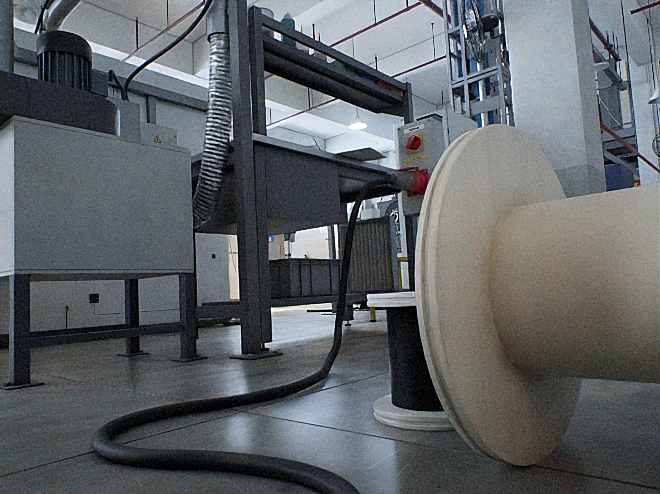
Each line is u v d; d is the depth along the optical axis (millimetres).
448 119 4793
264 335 1874
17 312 1348
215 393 1100
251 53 1965
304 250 10887
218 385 1198
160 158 1712
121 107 1981
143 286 3321
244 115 1801
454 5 5925
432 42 9113
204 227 2222
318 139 14657
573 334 483
